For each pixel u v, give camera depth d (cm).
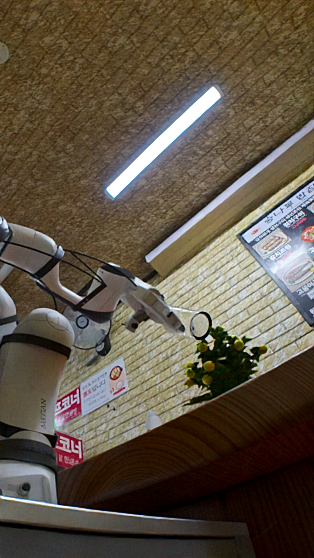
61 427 244.0
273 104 149.3
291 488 35.9
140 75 142.4
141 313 84.5
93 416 221.3
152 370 197.2
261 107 151.0
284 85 141.5
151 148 169.1
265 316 150.4
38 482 38.9
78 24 124.7
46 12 120.6
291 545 32.7
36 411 47.4
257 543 35.8
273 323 145.2
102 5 119.0
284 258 153.2
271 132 161.1
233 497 41.3
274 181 172.4
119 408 204.5
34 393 49.0
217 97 146.2
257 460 35.3
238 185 178.2
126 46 132.1
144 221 208.3
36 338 50.1
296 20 121.7
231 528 30.5
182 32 126.6
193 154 174.0
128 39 129.6
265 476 39.3
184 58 135.3
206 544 27.2
